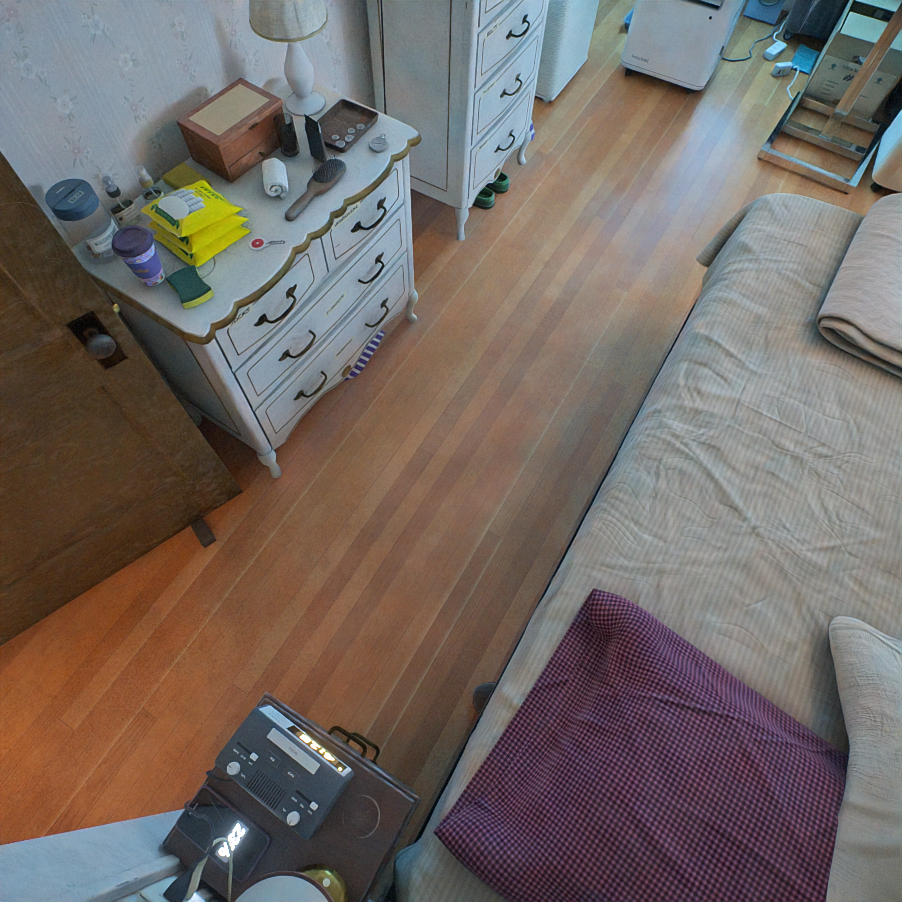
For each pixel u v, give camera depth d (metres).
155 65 1.406
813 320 1.481
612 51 3.124
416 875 0.976
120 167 1.450
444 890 0.949
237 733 1.014
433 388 2.170
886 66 2.686
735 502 1.254
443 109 2.048
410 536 1.917
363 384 2.172
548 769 0.999
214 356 1.411
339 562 1.874
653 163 2.738
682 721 0.956
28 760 1.614
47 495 1.420
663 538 1.219
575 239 2.515
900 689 0.989
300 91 1.592
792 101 2.878
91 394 1.296
